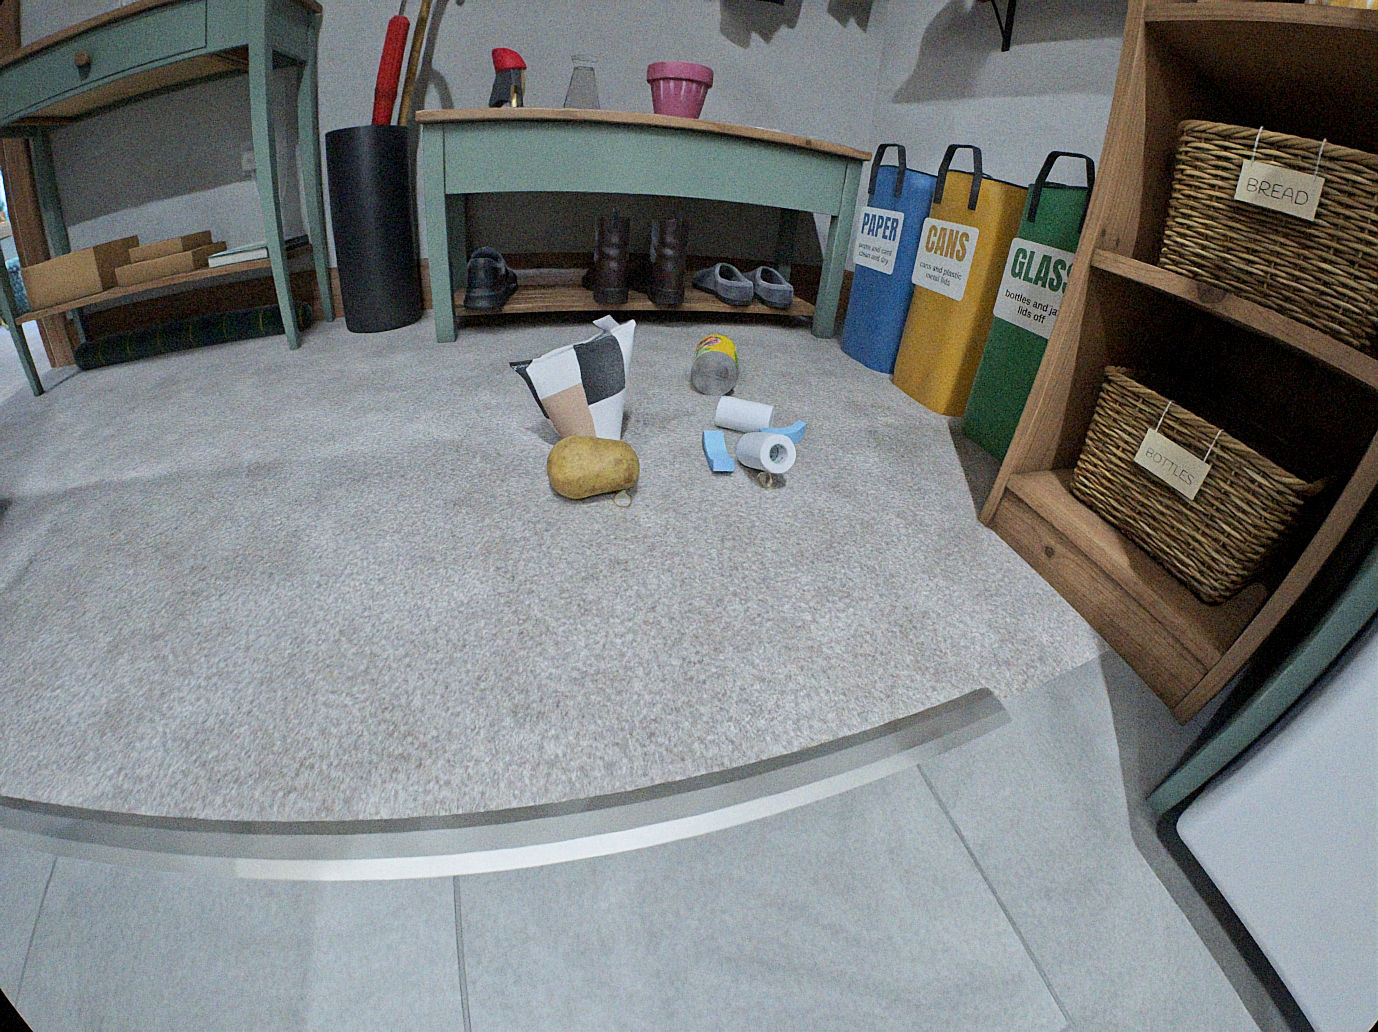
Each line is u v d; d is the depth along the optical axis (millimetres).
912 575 479
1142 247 394
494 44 894
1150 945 181
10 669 210
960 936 208
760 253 1398
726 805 276
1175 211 322
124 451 516
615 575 444
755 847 257
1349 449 354
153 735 229
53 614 271
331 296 1071
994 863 244
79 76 393
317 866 201
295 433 601
